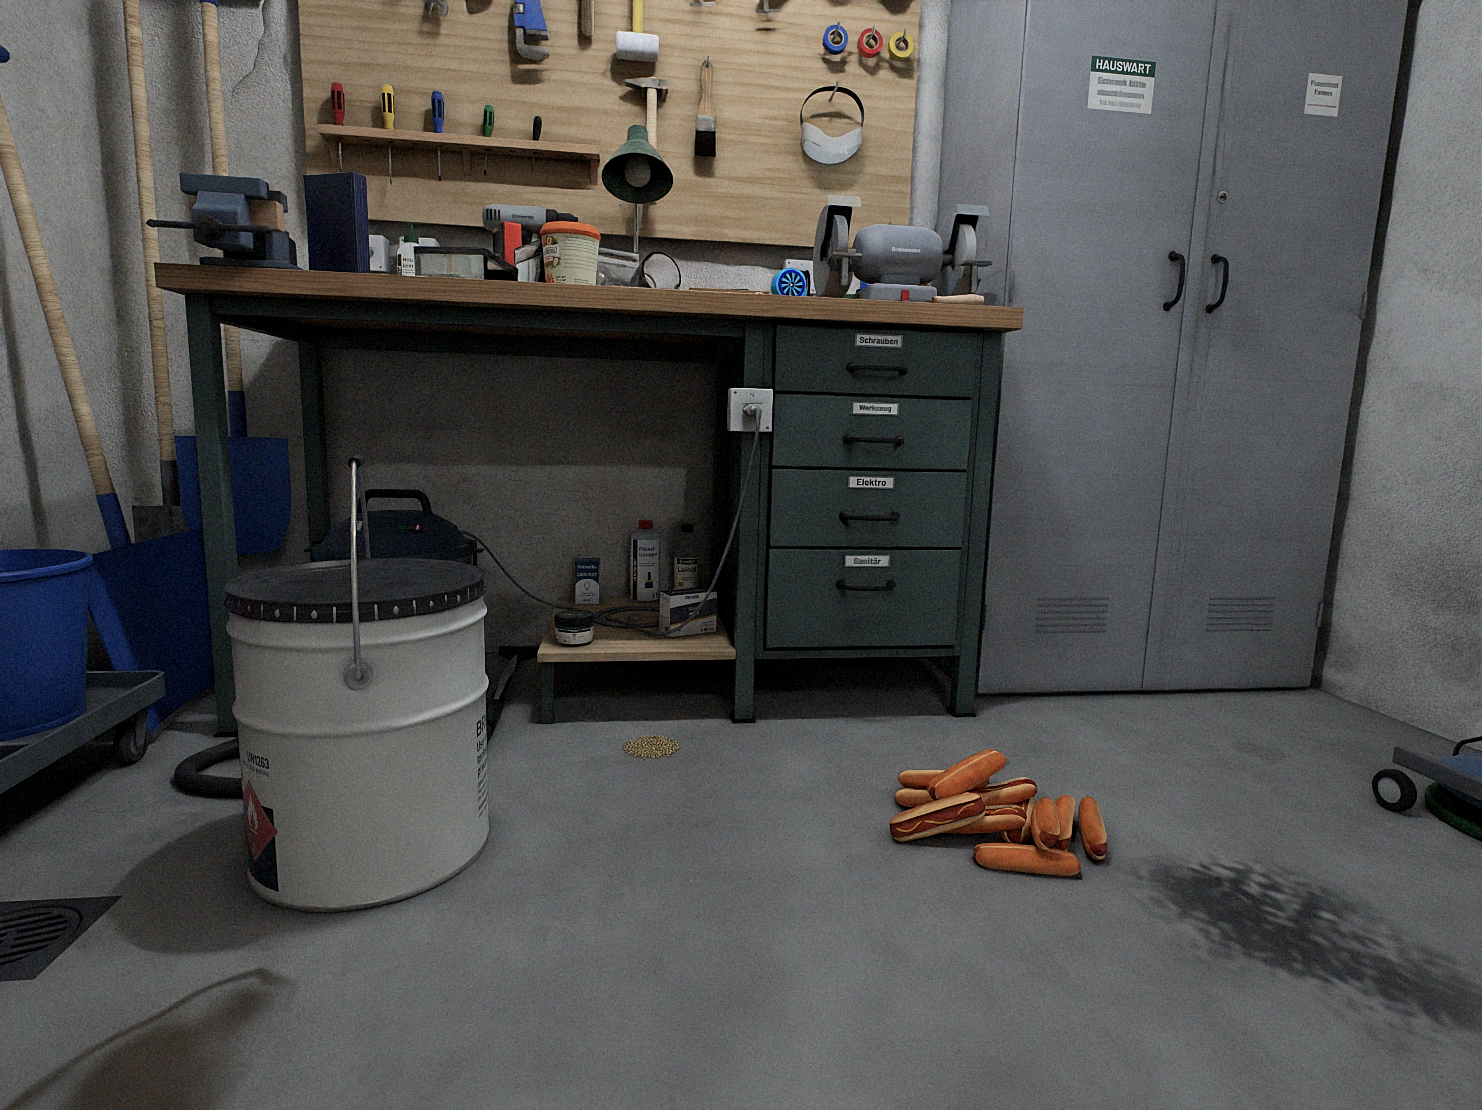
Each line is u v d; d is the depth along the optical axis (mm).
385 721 1000
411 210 1942
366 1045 803
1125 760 1562
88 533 1843
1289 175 1806
